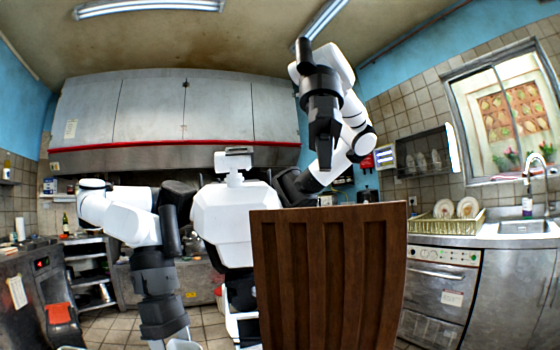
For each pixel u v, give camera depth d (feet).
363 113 1.568
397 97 5.273
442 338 2.204
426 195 4.659
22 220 2.957
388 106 5.679
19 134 2.979
